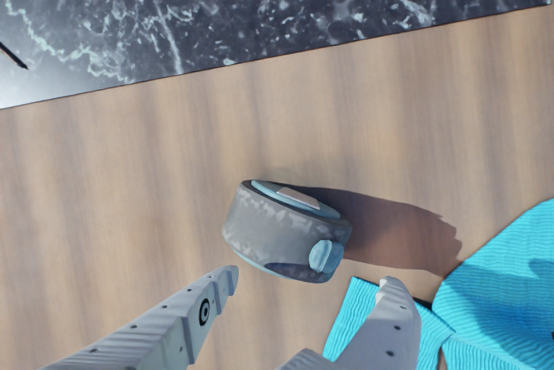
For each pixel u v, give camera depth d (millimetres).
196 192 194
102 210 201
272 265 123
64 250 205
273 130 187
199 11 185
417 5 173
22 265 209
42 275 208
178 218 196
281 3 180
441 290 178
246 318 196
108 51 192
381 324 70
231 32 184
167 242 198
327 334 191
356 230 186
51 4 194
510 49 171
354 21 177
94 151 199
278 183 188
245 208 130
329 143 184
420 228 182
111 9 191
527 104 172
